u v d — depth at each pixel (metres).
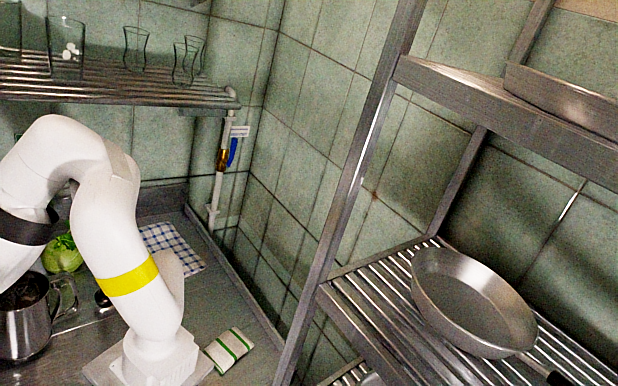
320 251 0.571
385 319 0.572
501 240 0.768
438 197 0.865
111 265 0.497
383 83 0.453
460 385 0.502
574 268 0.677
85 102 0.713
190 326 0.934
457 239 0.840
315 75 1.131
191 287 1.039
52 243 0.936
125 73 0.894
